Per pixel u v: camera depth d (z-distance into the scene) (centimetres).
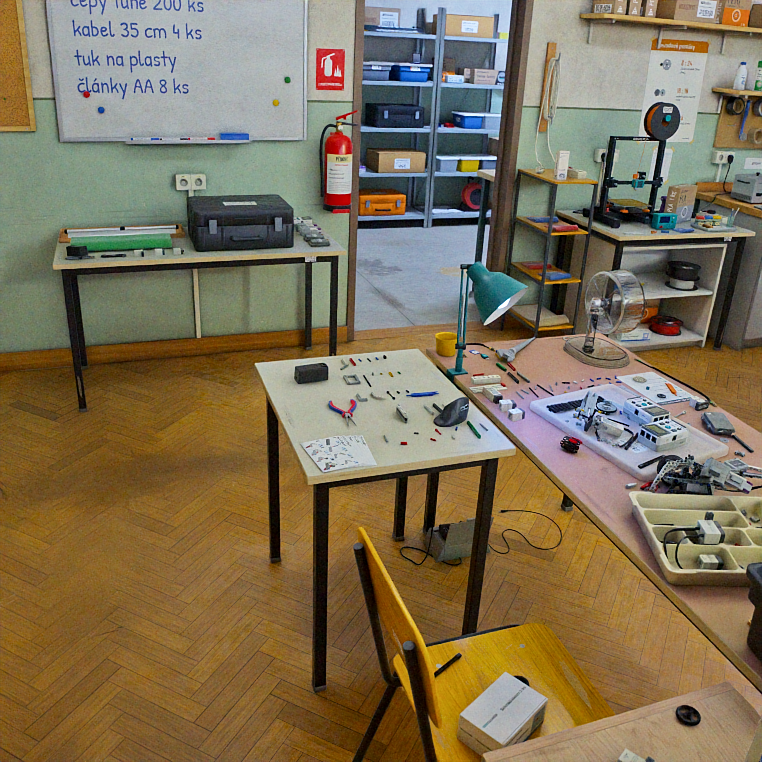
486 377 225.2
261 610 234.9
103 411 351.0
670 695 210.1
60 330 388.5
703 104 461.3
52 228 367.2
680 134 464.5
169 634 223.3
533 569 259.8
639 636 231.5
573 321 442.1
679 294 443.9
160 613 231.2
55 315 384.6
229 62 362.2
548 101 424.8
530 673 157.0
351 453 183.3
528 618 237.2
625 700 208.0
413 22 689.0
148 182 373.6
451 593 246.6
